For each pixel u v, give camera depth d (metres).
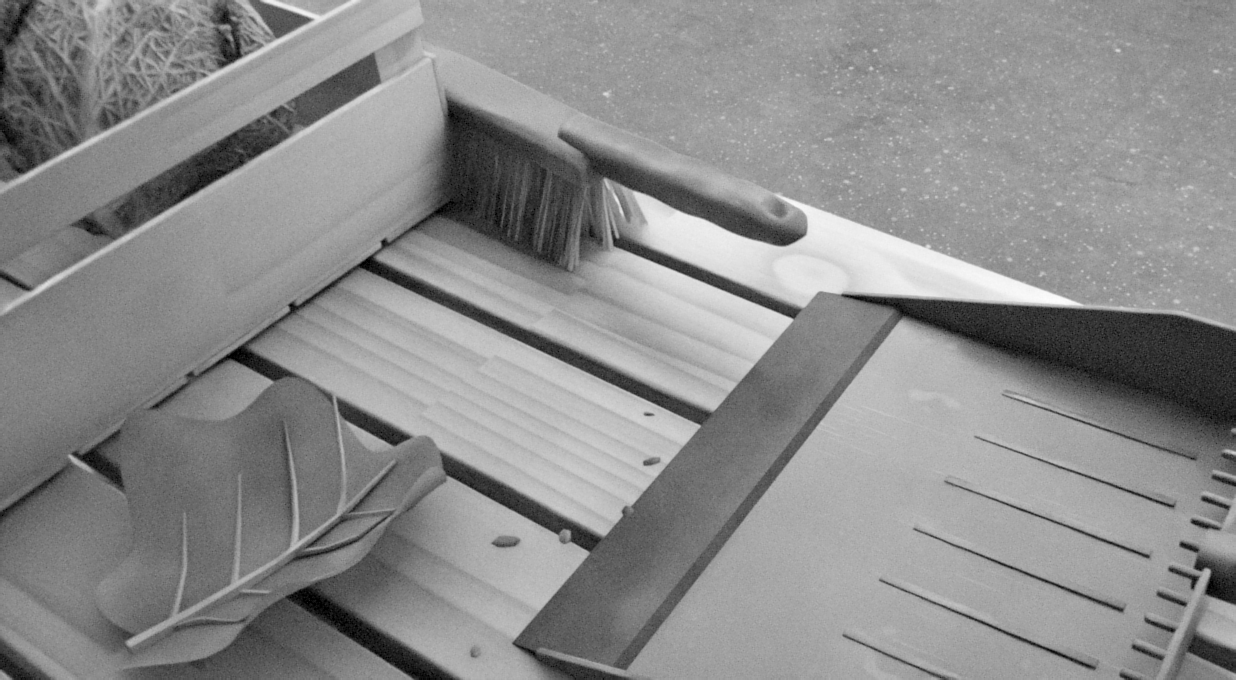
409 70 0.647
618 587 0.510
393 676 0.488
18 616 0.514
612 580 0.513
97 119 0.586
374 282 0.662
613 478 0.558
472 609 0.509
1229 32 1.273
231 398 0.602
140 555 0.519
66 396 0.554
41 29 0.586
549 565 0.524
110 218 0.614
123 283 0.557
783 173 1.121
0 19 0.593
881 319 0.617
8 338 0.523
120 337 0.566
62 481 0.567
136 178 0.543
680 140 1.164
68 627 0.509
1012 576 0.508
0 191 0.499
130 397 0.581
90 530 0.546
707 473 0.553
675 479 0.554
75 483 0.566
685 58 1.270
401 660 0.508
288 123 0.659
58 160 0.513
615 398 0.594
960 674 0.476
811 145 1.151
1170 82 1.209
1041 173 1.109
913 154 1.136
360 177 0.645
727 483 0.546
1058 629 0.489
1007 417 0.571
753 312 0.635
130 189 0.543
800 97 1.211
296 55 0.587
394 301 0.650
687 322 0.631
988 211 1.072
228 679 0.489
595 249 0.676
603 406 0.590
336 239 0.647
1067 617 0.493
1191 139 1.139
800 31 1.302
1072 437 0.561
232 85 0.565
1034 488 0.541
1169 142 1.137
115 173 0.535
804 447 0.561
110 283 0.552
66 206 0.522
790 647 0.487
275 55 0.577
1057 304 0.578
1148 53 1.249
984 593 0.502
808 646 0.487
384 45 0.627
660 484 0.553
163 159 0.550
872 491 0.542
